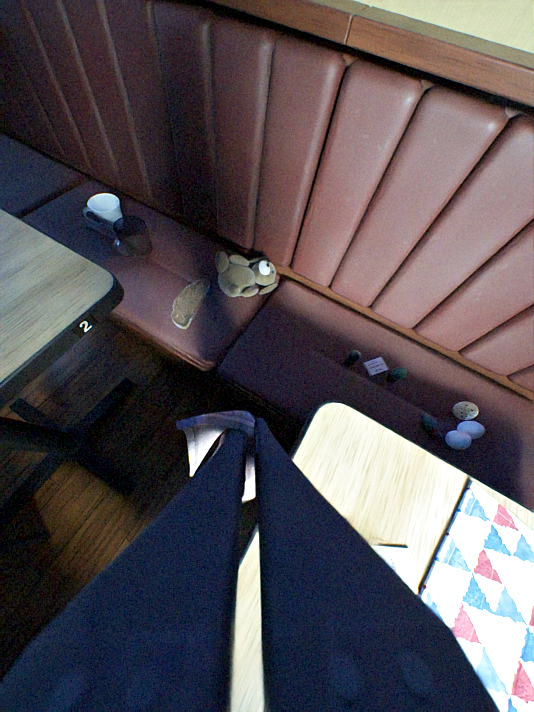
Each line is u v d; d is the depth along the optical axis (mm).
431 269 564
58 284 352
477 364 683
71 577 764
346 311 733
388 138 444
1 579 748
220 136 587
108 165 840
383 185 499
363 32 365
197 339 648
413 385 649
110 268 723
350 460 283
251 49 450
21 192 831
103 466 863
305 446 285
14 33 662
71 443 852
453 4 358
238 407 1043
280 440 1001
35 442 707
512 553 253
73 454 861
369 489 271
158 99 598
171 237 801
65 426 951
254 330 676
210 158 644
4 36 687
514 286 508
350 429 299
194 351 634
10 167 888
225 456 93
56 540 800
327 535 60
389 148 455
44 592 744
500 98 380
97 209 755
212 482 78
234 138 573
